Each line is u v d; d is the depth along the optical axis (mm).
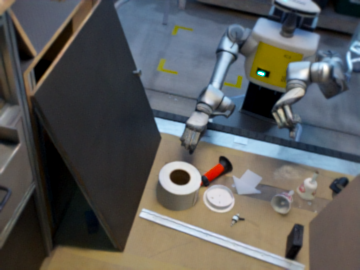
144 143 1654
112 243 1470
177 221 1551
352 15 3722
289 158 1855
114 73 1426
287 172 1796
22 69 971
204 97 1613
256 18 3922
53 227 1444
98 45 1326
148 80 3107
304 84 1348
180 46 3460
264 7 3746
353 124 3038
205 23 3754
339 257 1325
